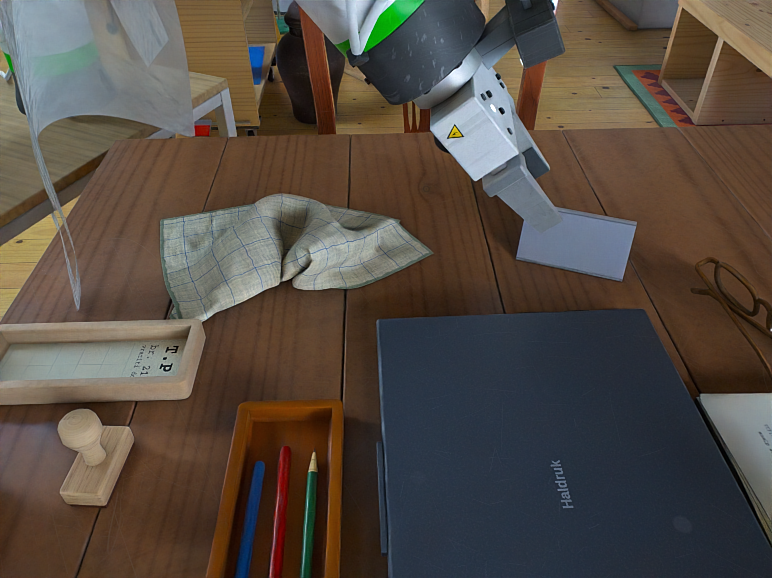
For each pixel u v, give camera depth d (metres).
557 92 2.743
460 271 0.613
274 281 0.584
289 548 0.395
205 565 0.393
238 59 2.121
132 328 0.528
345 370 0.517
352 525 0.413
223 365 0.522
